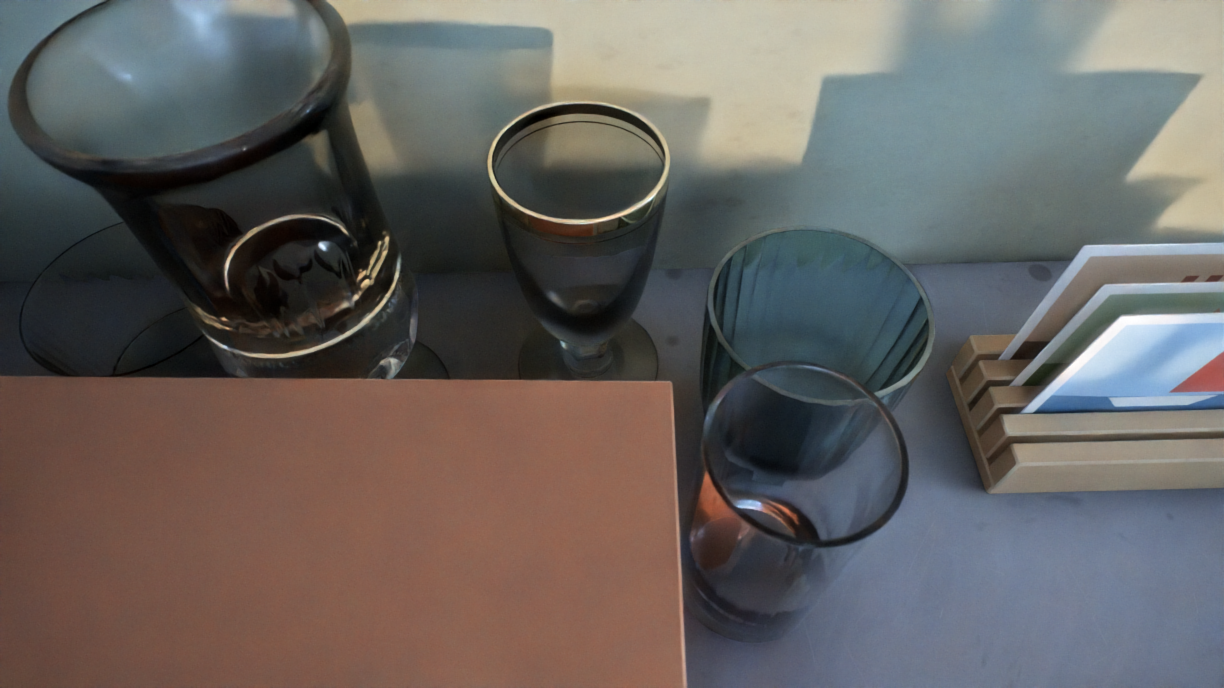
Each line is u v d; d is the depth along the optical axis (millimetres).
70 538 177
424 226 363
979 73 300
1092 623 280
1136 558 294
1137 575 290
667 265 392
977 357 318
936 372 345
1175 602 284
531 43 284
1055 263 383
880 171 342
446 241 372
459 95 302
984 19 281
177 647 163
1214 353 263
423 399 199
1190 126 325
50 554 175
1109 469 290
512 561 174
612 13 275
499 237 371
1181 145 334
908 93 307
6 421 195
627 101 307
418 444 191
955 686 267
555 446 191
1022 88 306
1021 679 268
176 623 166
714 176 341
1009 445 292
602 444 191
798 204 358
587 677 159
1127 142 331
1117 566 292
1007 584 288
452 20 275
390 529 178
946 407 334
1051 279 377
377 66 290
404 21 275
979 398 320
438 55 287
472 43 283
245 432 193
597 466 188
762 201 355
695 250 383
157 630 165
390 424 195
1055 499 309
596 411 197
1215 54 296
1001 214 367
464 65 291
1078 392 286
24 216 351
